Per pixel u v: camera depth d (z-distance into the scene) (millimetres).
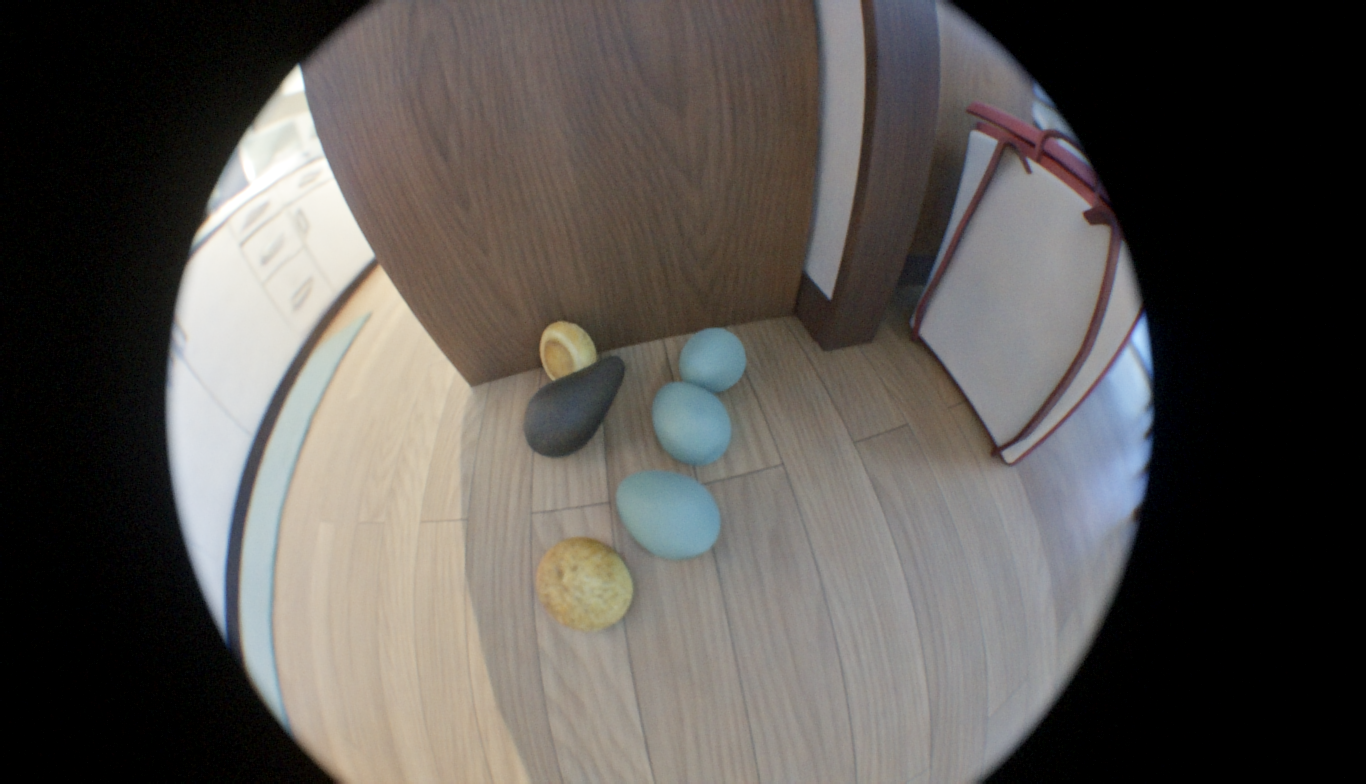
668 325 337
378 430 344
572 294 284
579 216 222
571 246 243
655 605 196
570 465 274
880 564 181
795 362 308
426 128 120
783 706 134
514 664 171
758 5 77
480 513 254
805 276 300
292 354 551
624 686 160
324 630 154
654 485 194
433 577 216
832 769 85
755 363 314
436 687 148
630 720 142
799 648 159
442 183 163
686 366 254
